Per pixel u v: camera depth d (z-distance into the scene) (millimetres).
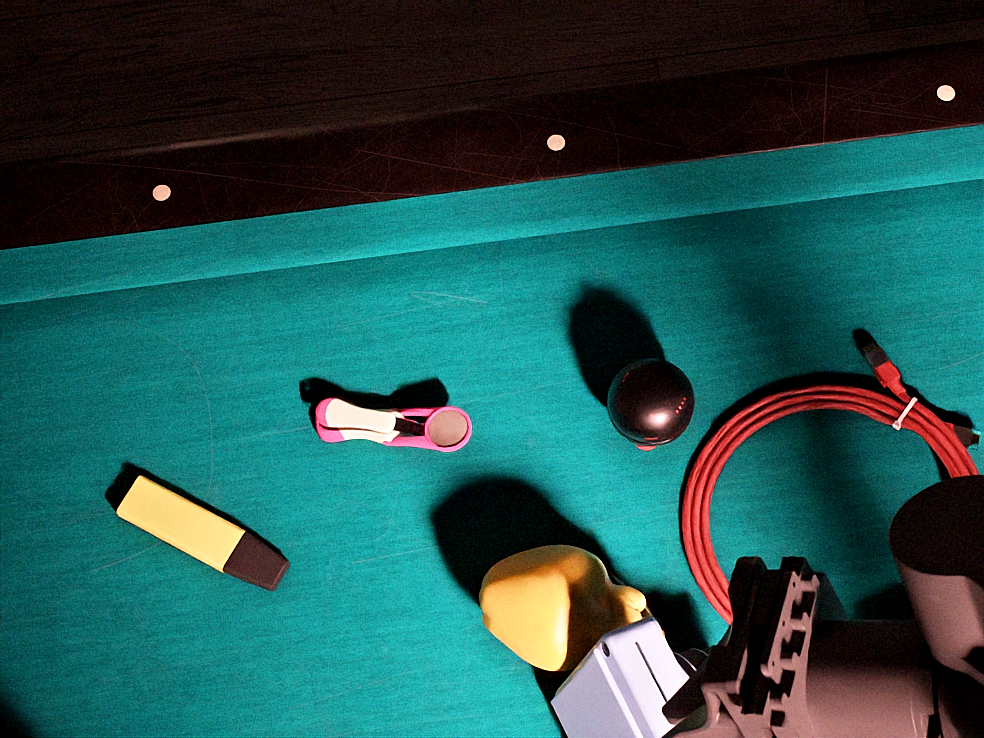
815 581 738
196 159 1277
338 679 1165
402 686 1163
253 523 1209
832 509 1202
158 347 1262
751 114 1278
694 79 1300
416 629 1177
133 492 1207
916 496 679
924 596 652
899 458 1215
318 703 1160
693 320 1260
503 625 1117
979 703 682
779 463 1216
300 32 2245
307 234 1249
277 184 1266
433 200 1257
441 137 1277
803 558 744
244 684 1166
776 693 702
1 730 1158
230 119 2198
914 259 1274
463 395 1242
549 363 1250
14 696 1167
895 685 701
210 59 2233
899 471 1212
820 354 1247
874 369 1230
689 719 775
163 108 2207
